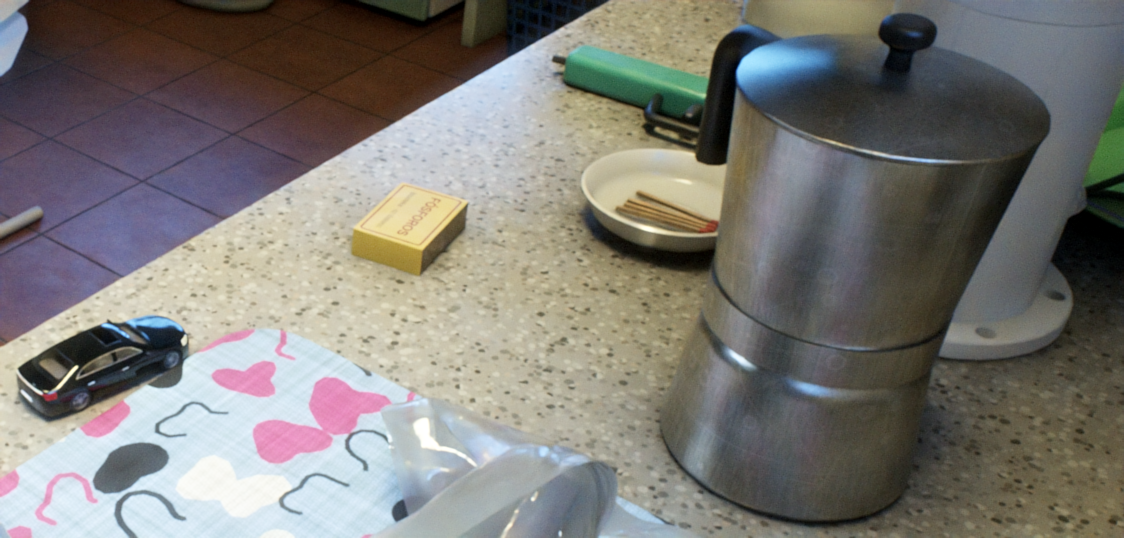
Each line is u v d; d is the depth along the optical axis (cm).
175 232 241.6
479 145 80.7
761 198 49.7
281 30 311.9
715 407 54.9
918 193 46.1
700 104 81.1
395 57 299.7
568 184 76.9
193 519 55.0
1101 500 55.7
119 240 239.6
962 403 60.9
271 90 287.0
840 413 52.0
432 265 70.3
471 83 87.5
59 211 247.8
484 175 77.8
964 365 63.1
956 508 55.4
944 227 47.0
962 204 46.4
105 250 237.0
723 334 53.8
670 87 82.3
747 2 97.7
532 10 289.0
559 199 75.6
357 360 63.8
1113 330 65.2
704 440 55.7
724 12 96.3
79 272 231.4
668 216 72.3
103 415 60.4
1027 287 63.6
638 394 61.6
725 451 54.9
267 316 66.8
